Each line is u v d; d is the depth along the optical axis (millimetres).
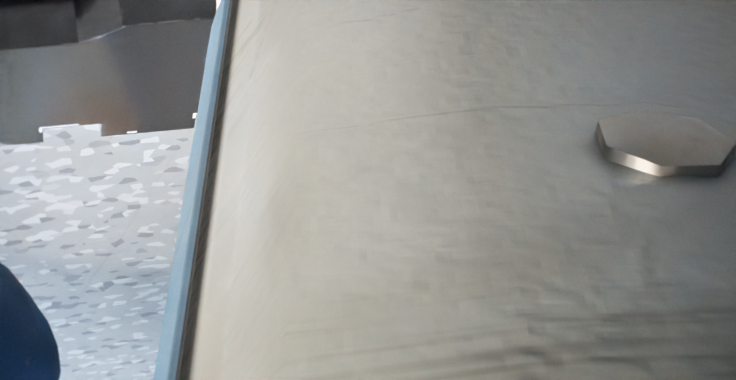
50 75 164
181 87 173
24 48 158
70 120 176
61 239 252
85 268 268
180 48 163
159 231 256
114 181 231
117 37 159
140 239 258
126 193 237
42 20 159
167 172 231
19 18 158
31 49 158
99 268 269
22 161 218
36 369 104
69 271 268
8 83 165
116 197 238
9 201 232
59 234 249
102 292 282
